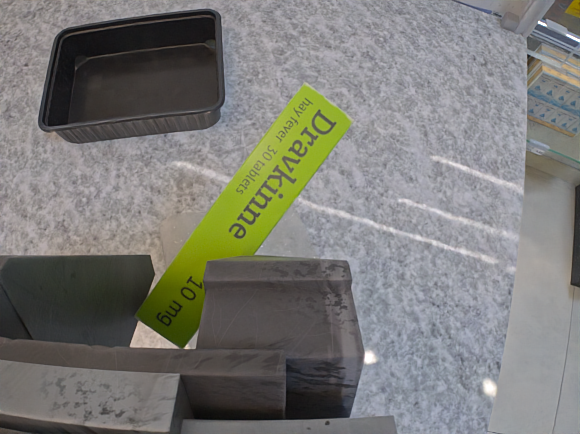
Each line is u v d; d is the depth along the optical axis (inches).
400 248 14.40
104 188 14.49
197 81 16.18
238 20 17.42
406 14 18.19
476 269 14.30
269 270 2.61
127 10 17.40
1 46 16.52
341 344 2.20
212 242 5.15
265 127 15.67
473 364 13.18
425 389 12.85
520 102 16.95
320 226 14.50
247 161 5.07
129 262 5.18
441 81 16.97
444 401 12.74
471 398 12.80
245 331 2.27
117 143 15.11
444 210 14.98
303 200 14.78
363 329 13.41
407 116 16.23
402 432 12.36
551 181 49.44
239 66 16.56
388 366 13.05
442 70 17.18
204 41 16.74
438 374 13.03
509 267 14.40
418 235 14.60
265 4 17.84
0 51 16.42
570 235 47.09
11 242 13.59
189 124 14.85
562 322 43.37
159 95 15.87
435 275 14.15
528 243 46.38
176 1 17.68
